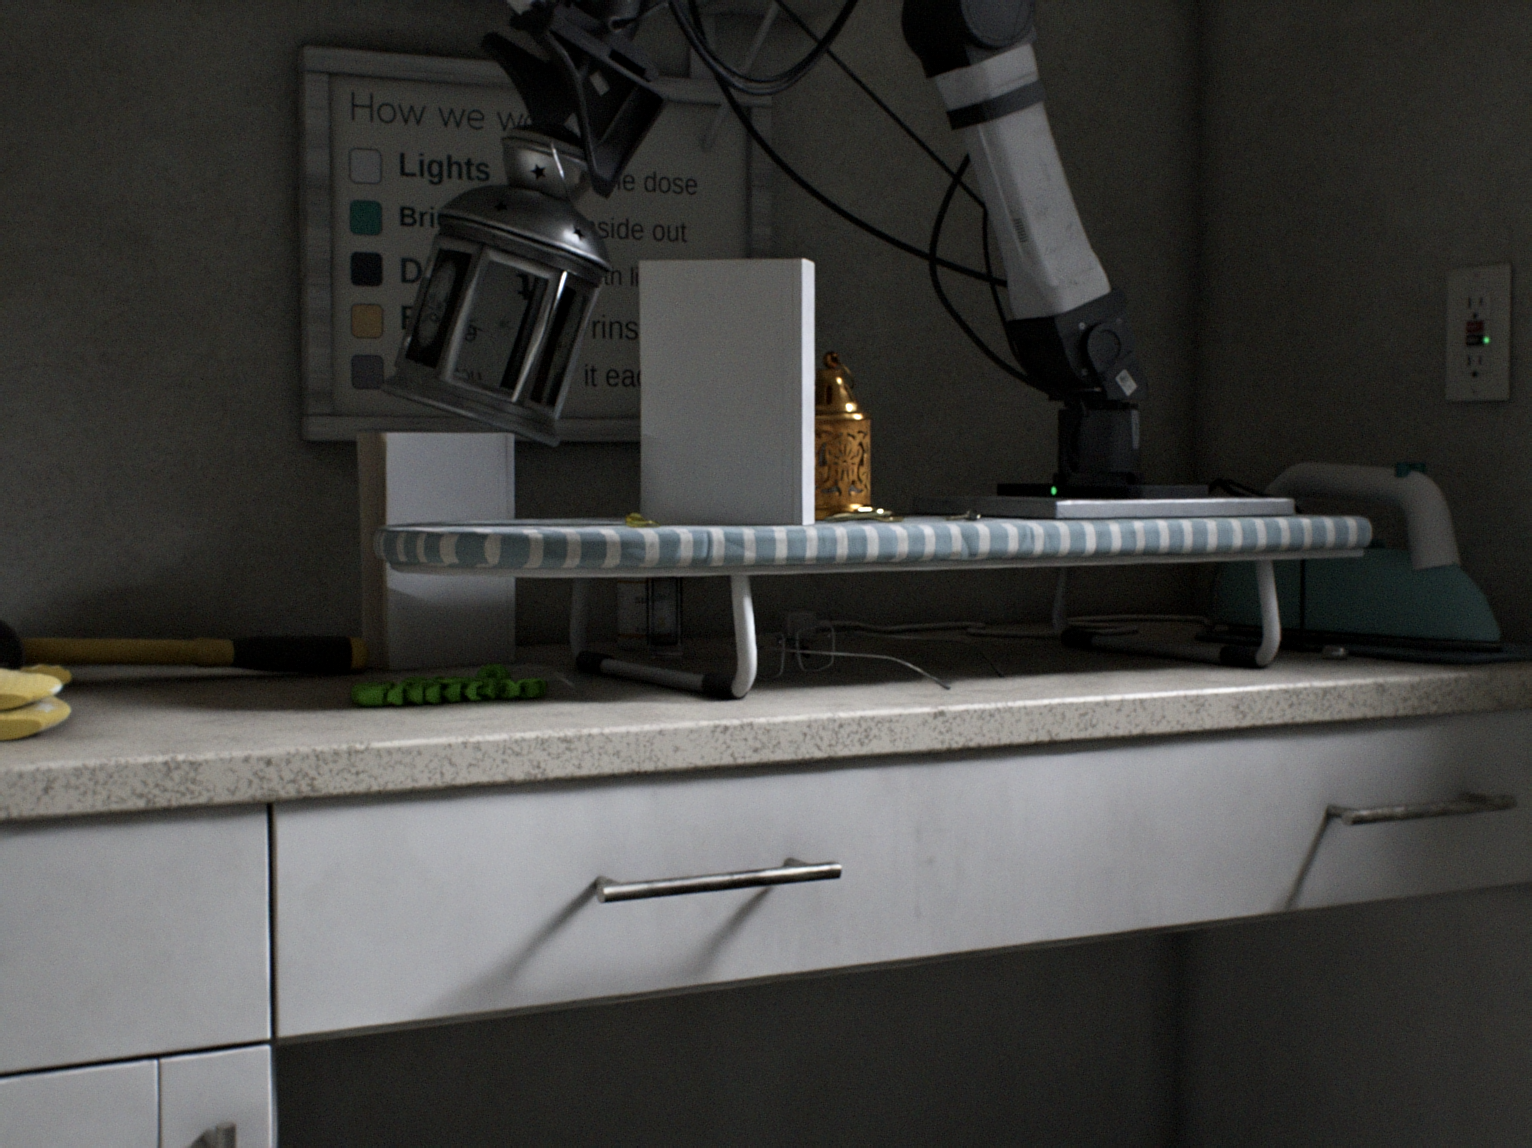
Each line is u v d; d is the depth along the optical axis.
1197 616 2.283
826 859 1.446
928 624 2.102
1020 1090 2.212
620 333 1.982
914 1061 2.152
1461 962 1.969
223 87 1.818
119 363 1.789
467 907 1.332
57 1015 1.222
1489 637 1.796
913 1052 2.151
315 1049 1.871
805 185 1.845
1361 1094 2.078
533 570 1.466
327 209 1.842
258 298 1.839
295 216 1.851
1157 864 1.573
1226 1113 2.240
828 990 2.103
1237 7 2.229
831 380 1.664
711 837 1.406
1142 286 2.260
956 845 1.493
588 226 1.581
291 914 1.281
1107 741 1.548
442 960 1.326
